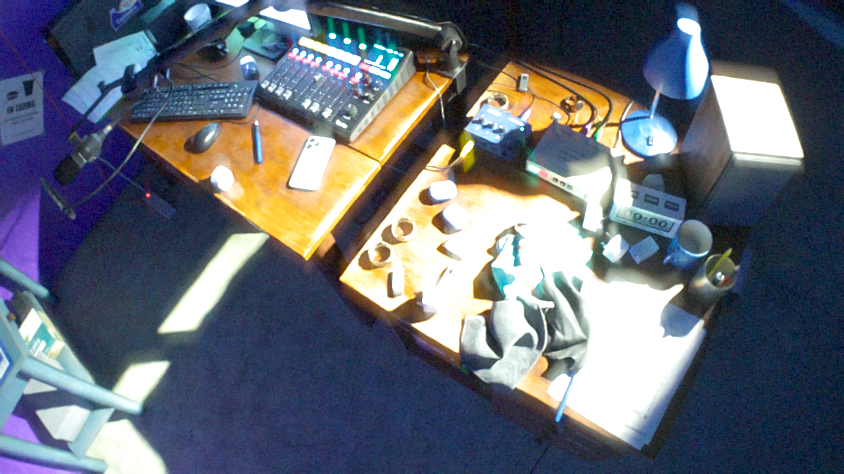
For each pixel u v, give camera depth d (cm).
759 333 158.9
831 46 224.5
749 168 82.4
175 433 165.7
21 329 162.4
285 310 186.1
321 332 180.6
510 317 94.1
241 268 196.7
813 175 186.4
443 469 153.0
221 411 169.0
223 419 167.5
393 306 103.1
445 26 123.0
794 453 134.4
